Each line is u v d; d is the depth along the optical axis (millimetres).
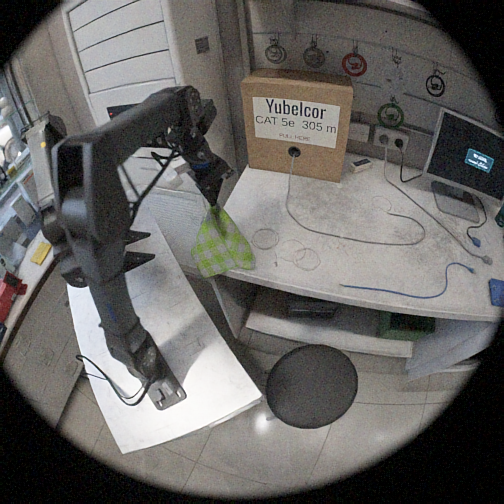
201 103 446
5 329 654
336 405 564
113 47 602
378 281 574
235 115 1037
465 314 440
